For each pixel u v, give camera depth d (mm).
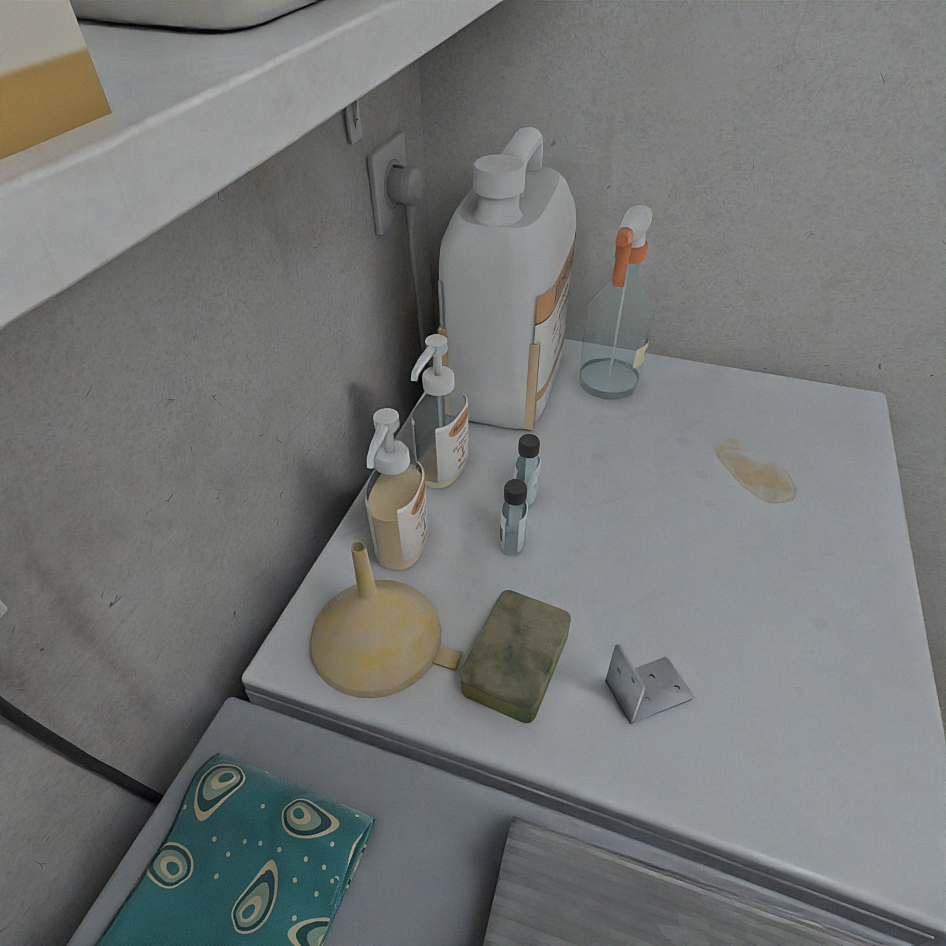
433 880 448
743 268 793
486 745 512
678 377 848
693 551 646
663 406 806
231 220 511
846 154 684
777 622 589
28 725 400
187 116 130
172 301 471
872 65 632
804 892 465
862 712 530
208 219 487
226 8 160
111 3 166
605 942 396
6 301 104
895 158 674
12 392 372
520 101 749
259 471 628
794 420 785
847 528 666
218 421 551
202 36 166
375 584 544
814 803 482
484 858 457
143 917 432
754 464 731
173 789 492
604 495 700
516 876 413
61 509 421
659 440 762
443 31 233
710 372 855
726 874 452
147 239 438
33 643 426
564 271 707
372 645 531
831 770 499
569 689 544
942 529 953
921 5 596
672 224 785
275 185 554
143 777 568
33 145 112
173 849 459
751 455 743
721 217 762
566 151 768
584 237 830
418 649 549
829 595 609
